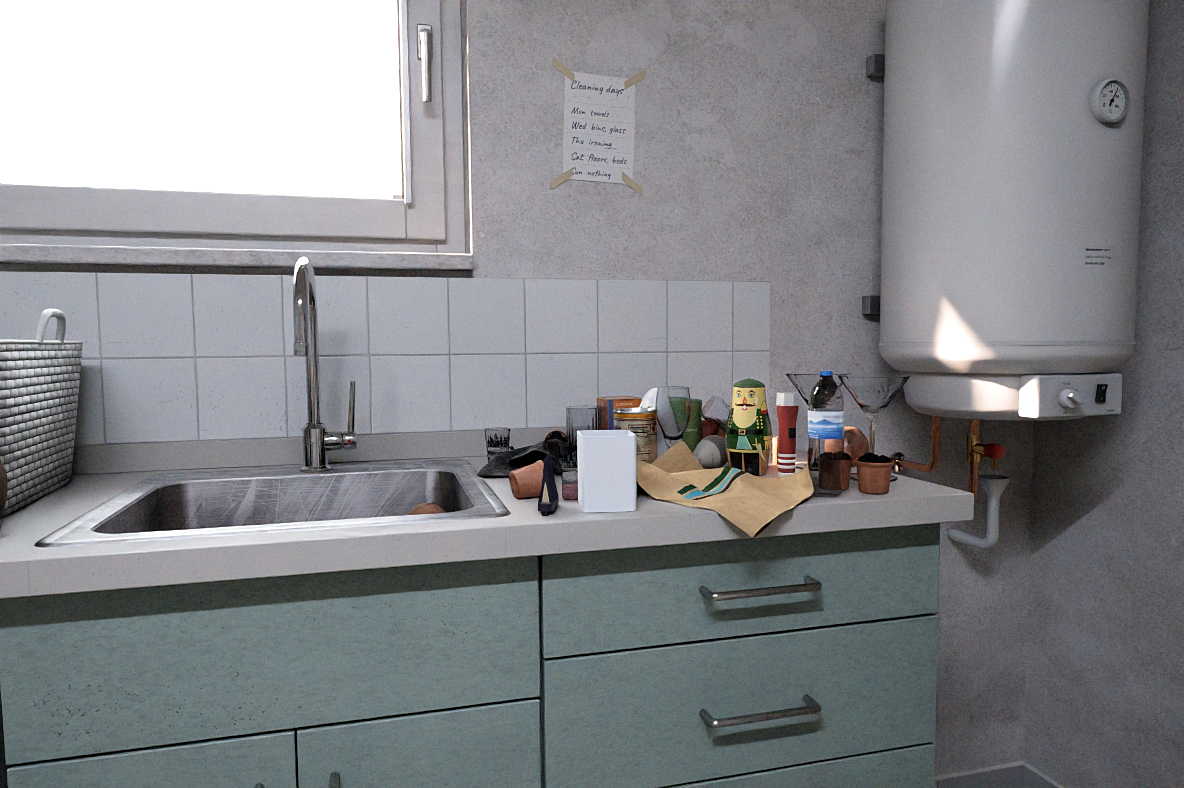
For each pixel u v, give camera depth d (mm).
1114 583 1723
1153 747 1646
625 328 1619
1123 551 1700
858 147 1741
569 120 1564
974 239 1389
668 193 1632
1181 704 1585
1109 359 1384
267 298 1434
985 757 1952
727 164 1662
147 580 853
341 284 1466
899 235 1520
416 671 977
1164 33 1581
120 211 1437
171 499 1259
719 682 1090
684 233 1647
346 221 1542
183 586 900
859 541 1135
